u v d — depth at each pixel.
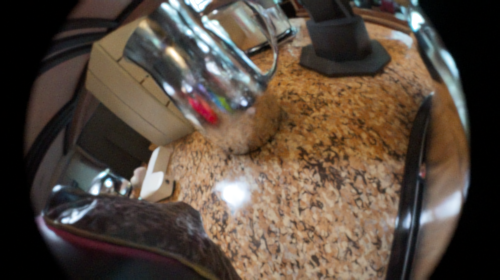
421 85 0.084
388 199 0.085
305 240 0.115
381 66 0.140
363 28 0.126
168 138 0.400
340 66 0.190
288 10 2.418
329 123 0.166
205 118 0.156
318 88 0.206
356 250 0.081
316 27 0.169
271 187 0.168
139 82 0.239
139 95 0.260
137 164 0.504
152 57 0.101
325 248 0.099
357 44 0.148
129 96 0.261
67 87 1.505
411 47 0.100
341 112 0.163
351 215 0.102
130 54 0.091
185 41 0.101
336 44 0.170
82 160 4.584
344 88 0.177
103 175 0.231
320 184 0.137
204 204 0.210
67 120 2.290
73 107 2.411
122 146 0.404
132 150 0.430
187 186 0.256
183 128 0.351
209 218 0.190
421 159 0.068
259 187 0.176
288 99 0.230
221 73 0.130
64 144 2.743
